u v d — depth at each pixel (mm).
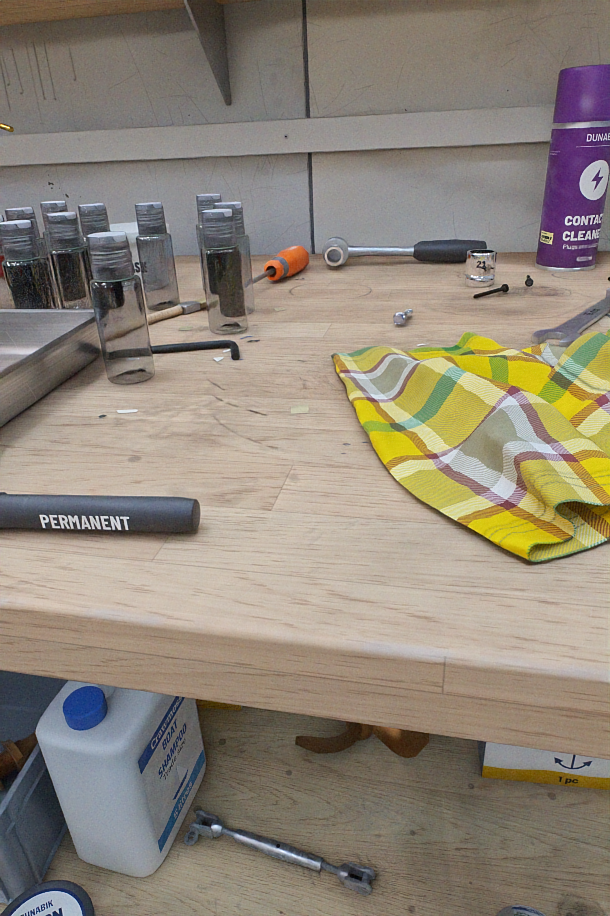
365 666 215
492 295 631
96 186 928
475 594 231
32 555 266
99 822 777
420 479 300
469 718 216
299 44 791
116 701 766
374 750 973
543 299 607
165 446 355
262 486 310
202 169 885
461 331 526
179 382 447
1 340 524
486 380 331
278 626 221
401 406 377
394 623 220
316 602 231
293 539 268
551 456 277
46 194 950
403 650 210
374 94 799
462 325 541
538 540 247
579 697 201
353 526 275
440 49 762
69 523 273
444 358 367
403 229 865
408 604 228
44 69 869
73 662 247
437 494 289
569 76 640
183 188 903
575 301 595
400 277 726
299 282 727
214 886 807
